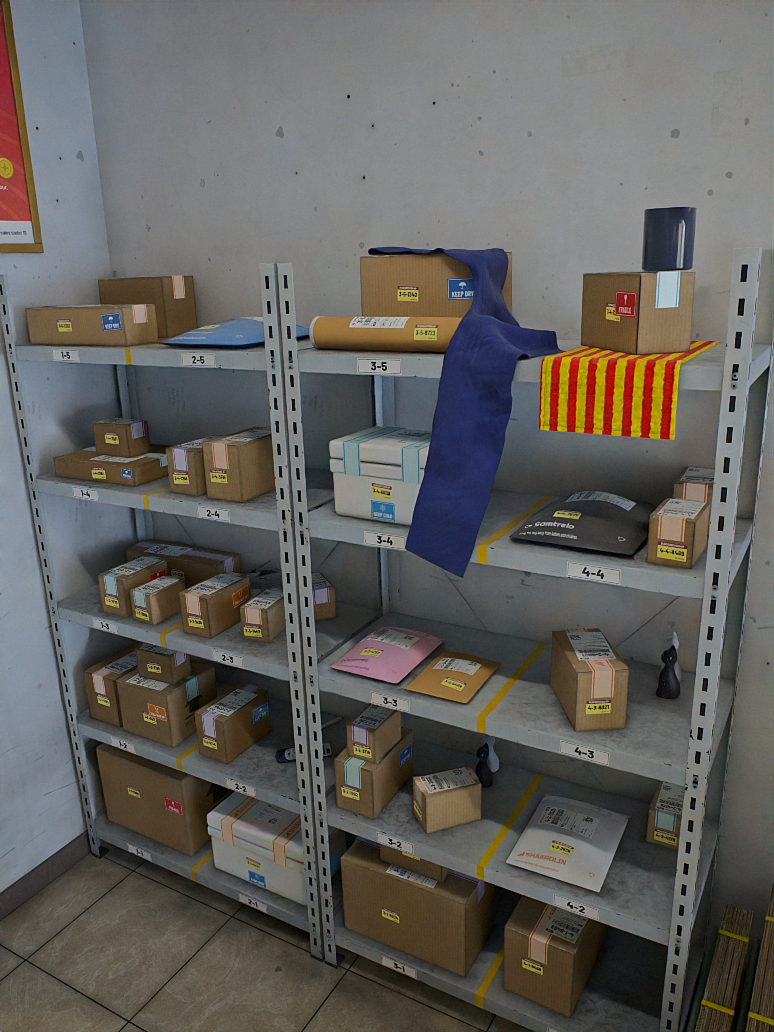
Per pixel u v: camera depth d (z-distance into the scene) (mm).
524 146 1742
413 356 1564
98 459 2185
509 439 1947
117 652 2551
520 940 1880
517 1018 1897
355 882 2080
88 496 2141
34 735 2403
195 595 2093
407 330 1595
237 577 2206
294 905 2234
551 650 1799
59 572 2412
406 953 2063
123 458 2187
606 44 1607
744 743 1864
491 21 1703
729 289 1621
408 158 1878
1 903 2358
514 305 1850
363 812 1996
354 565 2284
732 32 1496
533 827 1903
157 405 2493
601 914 1695
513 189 1779
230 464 1922
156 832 2485
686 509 1476
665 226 1422
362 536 1733
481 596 2106
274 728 2399
